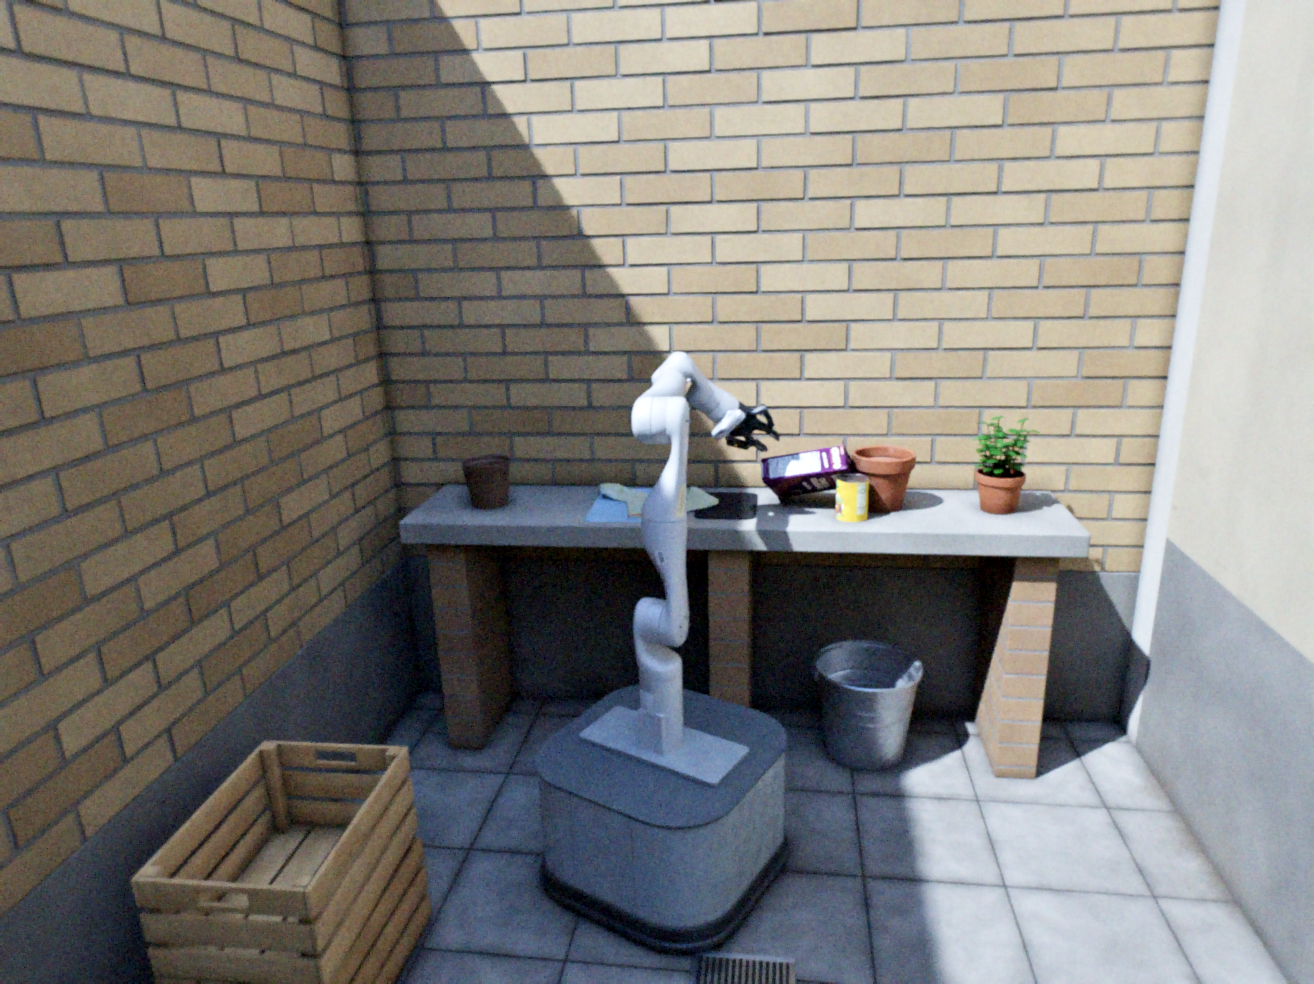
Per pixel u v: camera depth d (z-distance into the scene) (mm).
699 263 2318
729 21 2138
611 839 1781
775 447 2434
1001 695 2248
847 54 2125
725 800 1765
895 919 1859
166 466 1644
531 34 2205
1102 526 2379
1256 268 1829
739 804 1775
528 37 2208
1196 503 2081
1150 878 1951
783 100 2175
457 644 2406
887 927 1839
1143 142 2097
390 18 2238
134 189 1554
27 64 1332
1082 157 2127
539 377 2465
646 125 2233
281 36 2002
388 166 2347
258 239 1920
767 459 2249
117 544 1527
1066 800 2214
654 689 1863
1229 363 1935
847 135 2181
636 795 1788
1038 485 2370
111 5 1496
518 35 2210
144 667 1593
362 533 2411
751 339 2356
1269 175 1784
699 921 1770
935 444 2377
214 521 1785
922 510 2243
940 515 2203
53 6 1379
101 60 1475
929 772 2339
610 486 2421
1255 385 1826
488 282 2404
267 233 1952
